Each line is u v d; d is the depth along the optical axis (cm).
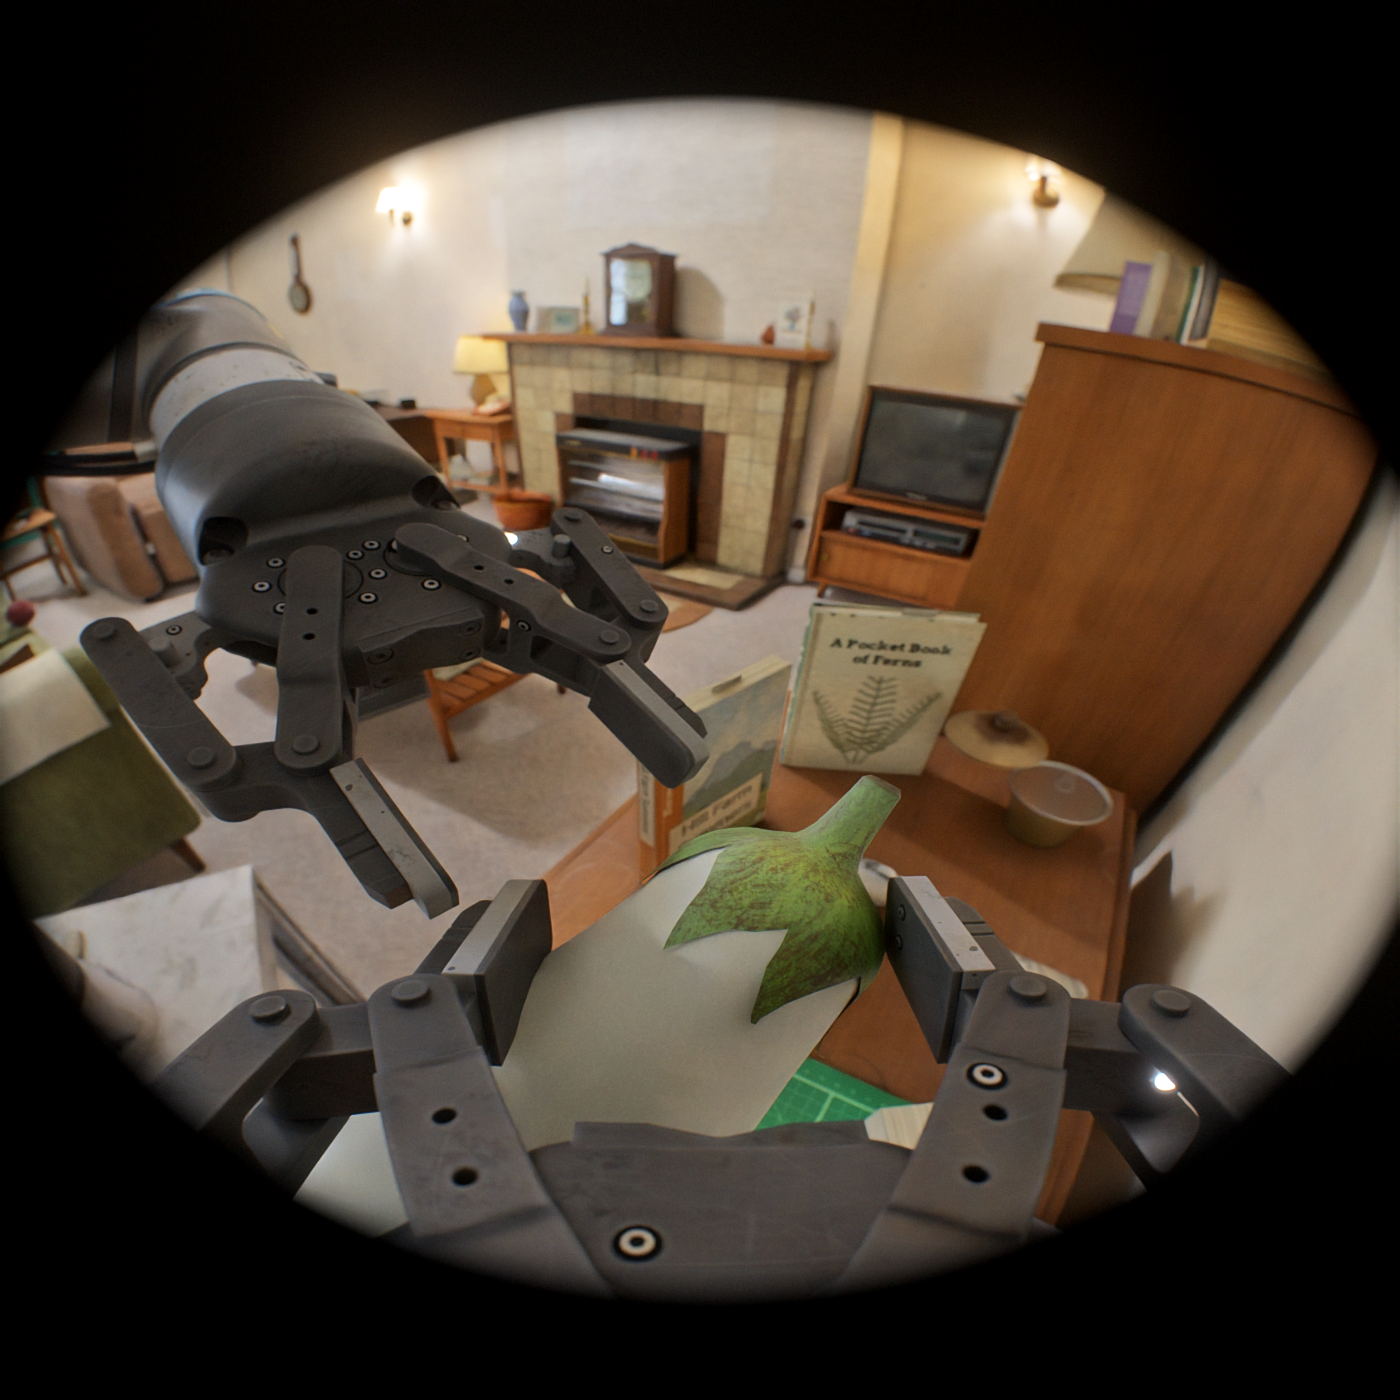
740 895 11.1
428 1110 5.7
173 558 219.6
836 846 12.7
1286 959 32.6
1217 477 46.9
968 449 192.0
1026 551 58.7
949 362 212.7
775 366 203.7
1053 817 49.4
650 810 41.2
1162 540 52.0
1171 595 54.3
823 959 10.8
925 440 196.6
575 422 256.9
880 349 221.0
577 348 233.8
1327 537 44.7
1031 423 51.7
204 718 11.7
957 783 60.8
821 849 12.6
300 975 68.2
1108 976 44.5
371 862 11.5
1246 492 46.3
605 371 234.6
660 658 205.2
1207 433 45.3
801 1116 33.8
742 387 213.7
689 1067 9.8
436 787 147.4
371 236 289.0
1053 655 63.5
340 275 315.2
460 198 254.1
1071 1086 7.7
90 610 218.3
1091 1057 7.5
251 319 19.7
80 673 85.9
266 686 179.6
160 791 104.5
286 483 14.5
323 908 115.8
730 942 10.8
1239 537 48.6
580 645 16.0
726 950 10.7
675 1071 9.7
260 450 14.0
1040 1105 5.6
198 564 14.5
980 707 71.4
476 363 281.0
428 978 8.7
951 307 200.9
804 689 55.0
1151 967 50.7
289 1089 7.4
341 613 14.0
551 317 235.5
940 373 216.5
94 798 93.6
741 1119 10.2
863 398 235.3
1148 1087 7.3
